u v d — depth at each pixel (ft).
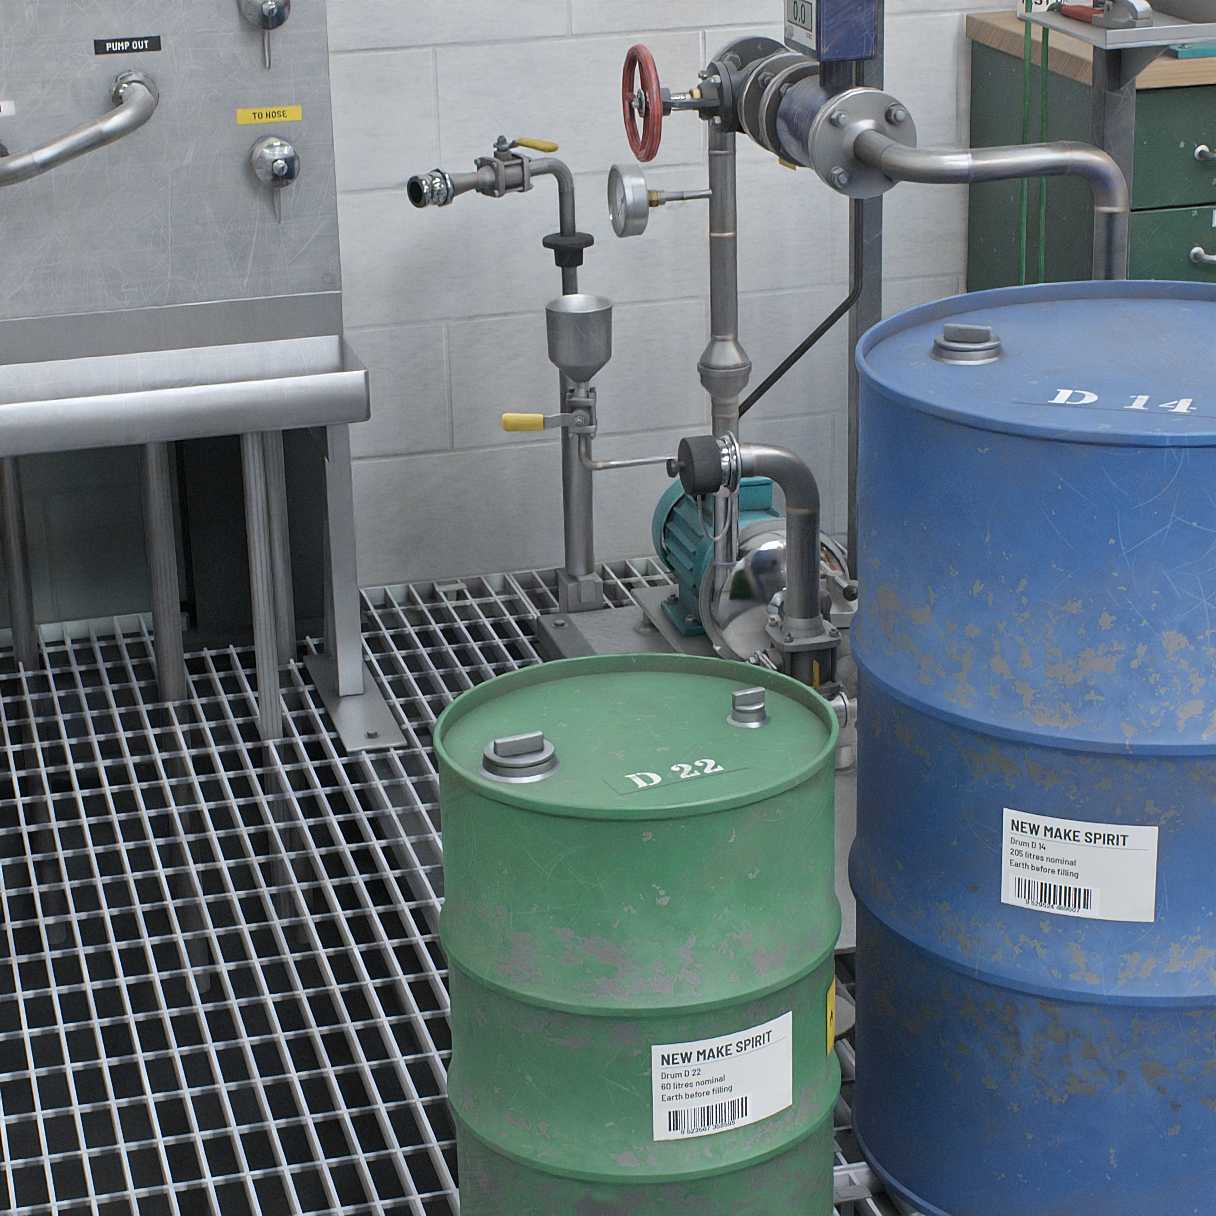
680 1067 8.752
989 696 9.024
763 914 8.702
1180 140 14.373
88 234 13.315
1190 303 10.183
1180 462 8.542
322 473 14.110
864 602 9.558
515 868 8.650
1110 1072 9.272
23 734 15.214
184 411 12.994
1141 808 8.938
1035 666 8.895
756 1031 8.817
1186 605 8.697
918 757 9.332
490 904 8.775
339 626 14.292
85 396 13.545
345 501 14.085
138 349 13.539
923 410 8.906
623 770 8.837
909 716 9.327
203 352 13.621
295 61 13.297
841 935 11.525
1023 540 8.781
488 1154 9.135
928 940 9.481
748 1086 8.863
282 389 13.077
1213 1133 9.337
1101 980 9.161
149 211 13.352
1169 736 8.831
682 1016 8.679
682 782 8.742
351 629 14.314
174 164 13.310
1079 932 9.133
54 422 12.858
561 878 8.575
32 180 13.168
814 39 11.001
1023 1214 9.563
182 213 13.394
